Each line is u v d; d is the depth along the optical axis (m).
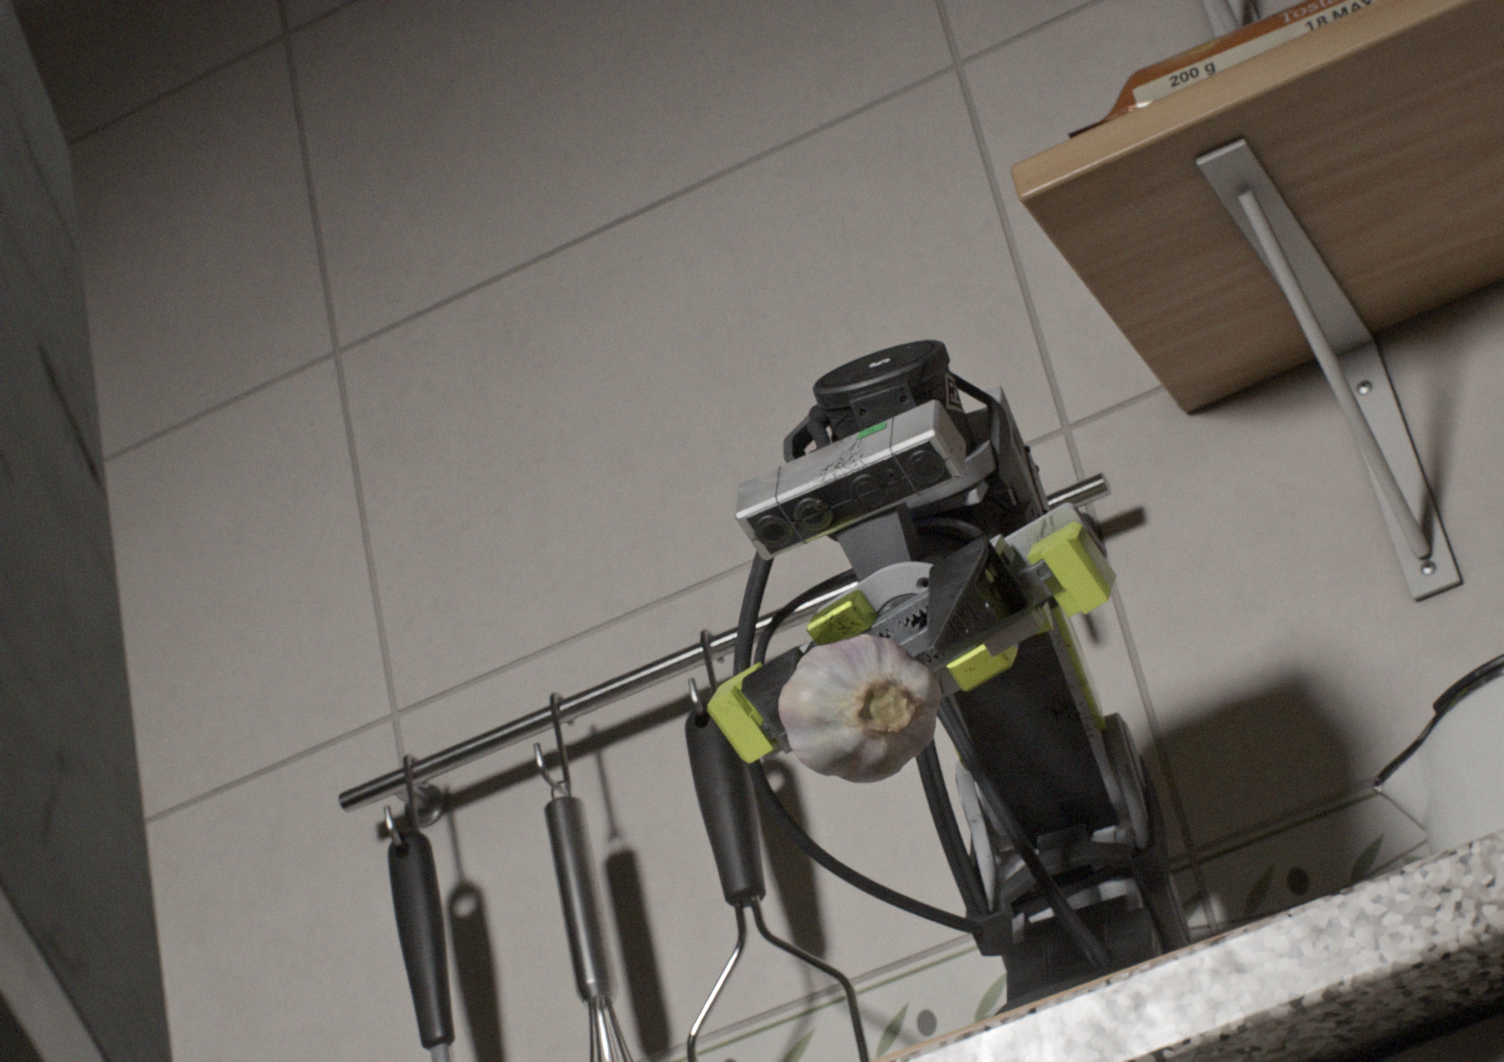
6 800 0.545
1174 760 1.692
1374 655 1.668
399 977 1.839
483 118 2.074
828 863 1.511
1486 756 1.304
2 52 0.701
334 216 2.094
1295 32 1.615
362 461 2.002
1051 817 1.597
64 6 2.282
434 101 2.097
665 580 1.872
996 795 1.497
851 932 1.731
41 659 0.602
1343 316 1.713
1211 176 1.597
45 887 0.562
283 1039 1.855
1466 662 1.646
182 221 2.149
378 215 2.078
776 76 1.987
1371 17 1.551
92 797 0.624
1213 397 1.760
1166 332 1.704
